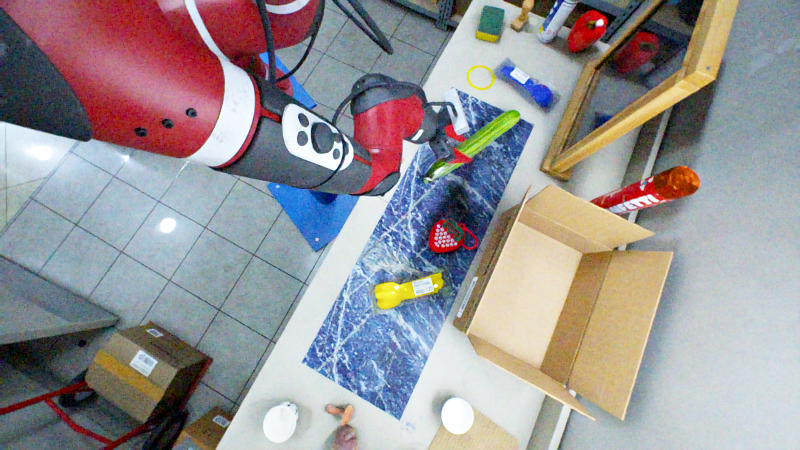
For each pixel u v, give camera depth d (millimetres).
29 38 123
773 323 363
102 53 145
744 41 632
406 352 672
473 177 771
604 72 790
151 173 1713
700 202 544
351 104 483
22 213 1652
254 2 381
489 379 662
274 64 297
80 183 1695
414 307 695
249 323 1529
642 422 452
